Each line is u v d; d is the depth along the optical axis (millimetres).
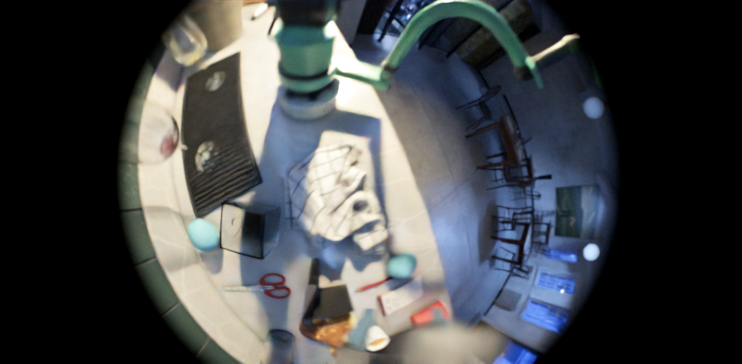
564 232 1665
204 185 165
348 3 734
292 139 248
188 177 145
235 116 201
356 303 245
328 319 182
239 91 201
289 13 71
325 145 270
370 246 229
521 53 78
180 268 80
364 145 299
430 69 1924
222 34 136
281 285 200
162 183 96
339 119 286
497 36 81
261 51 227
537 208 2685
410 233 314
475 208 1840
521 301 1543
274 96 239
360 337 59
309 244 235
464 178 1789
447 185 1628
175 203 122
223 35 141
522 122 2566
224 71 182
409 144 1482
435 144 1635
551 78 1214
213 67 167
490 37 1662
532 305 1222
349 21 972
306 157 252
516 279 2248
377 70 232
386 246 289
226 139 189
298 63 139
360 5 789
